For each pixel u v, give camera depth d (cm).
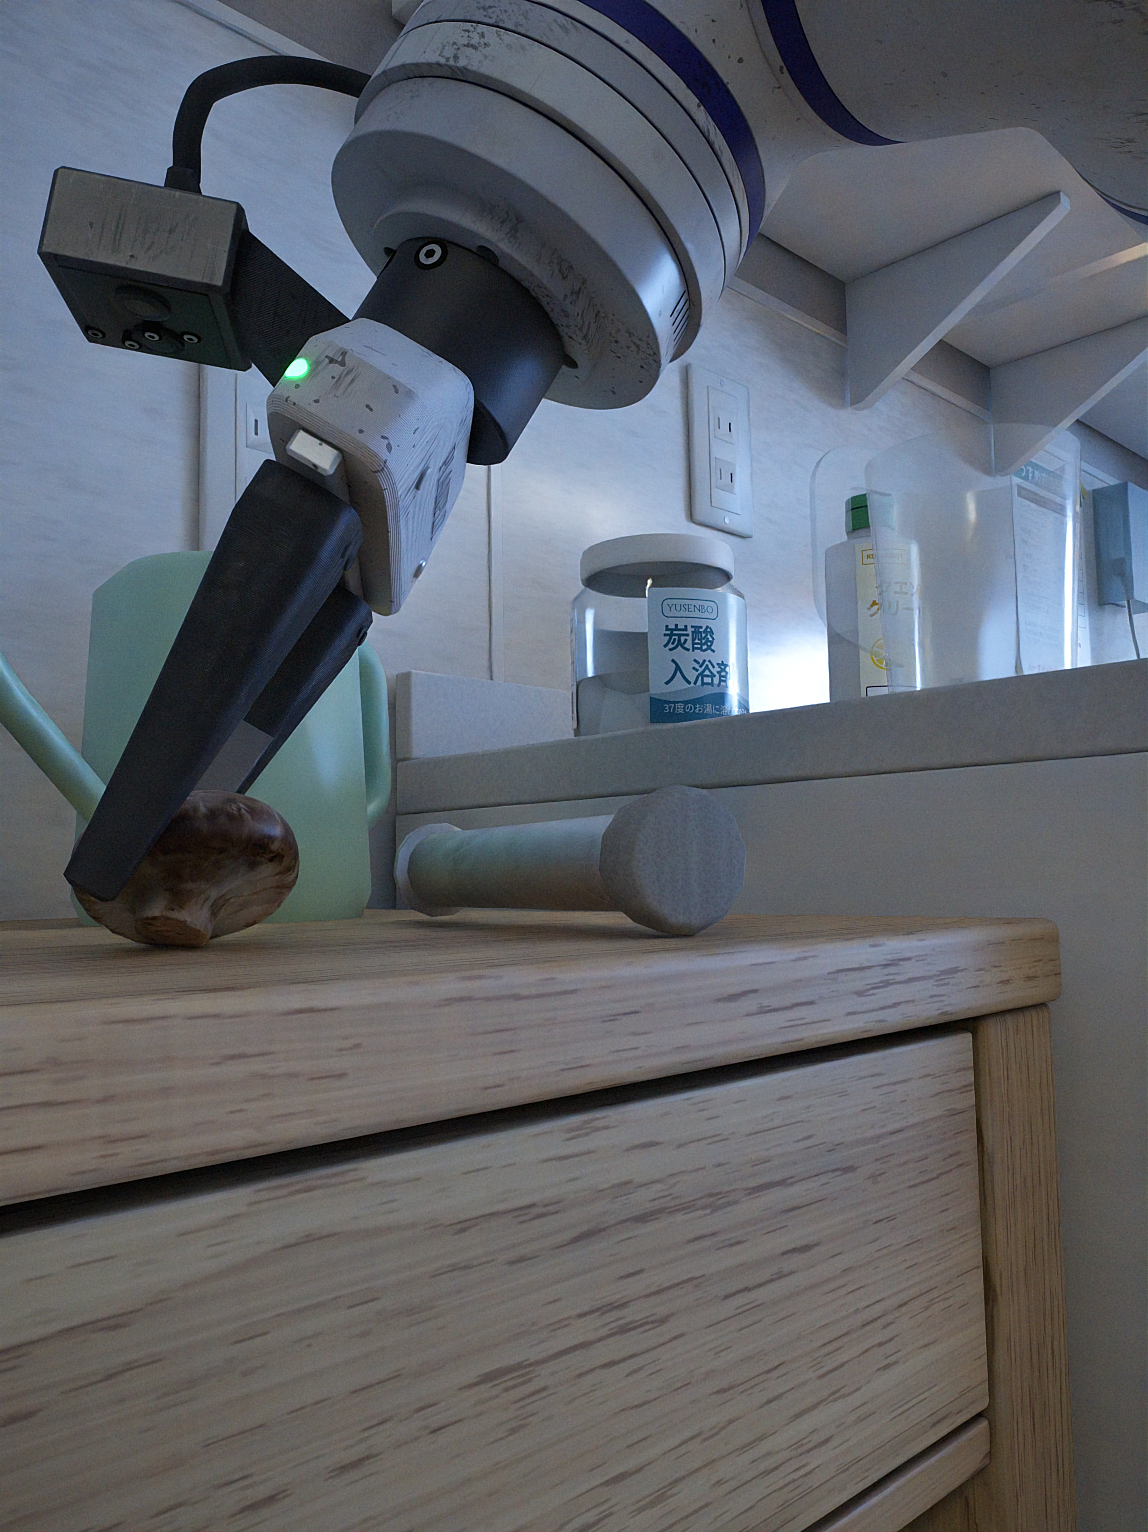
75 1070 14.8
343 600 30.8
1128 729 37.6
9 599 53.2
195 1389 16.2
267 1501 16.8
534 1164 20.6
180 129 29.5
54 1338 15.0
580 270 27.3
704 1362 23.3
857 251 97.5
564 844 30.5
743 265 93.7
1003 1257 31.3
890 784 43.6
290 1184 17.4
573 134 25.7
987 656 117.1
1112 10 21.9
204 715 24.1
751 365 93.5
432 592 69.8
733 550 90.1
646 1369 22.2
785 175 30.3
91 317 28.8
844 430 102.1
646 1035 22.0
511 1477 19.8
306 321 27.9
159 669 42.1
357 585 31.4
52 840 53.7
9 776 52.6
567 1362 20.8
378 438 22.7
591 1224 21.5
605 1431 21.3
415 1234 18.8
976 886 41.0
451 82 25.9
